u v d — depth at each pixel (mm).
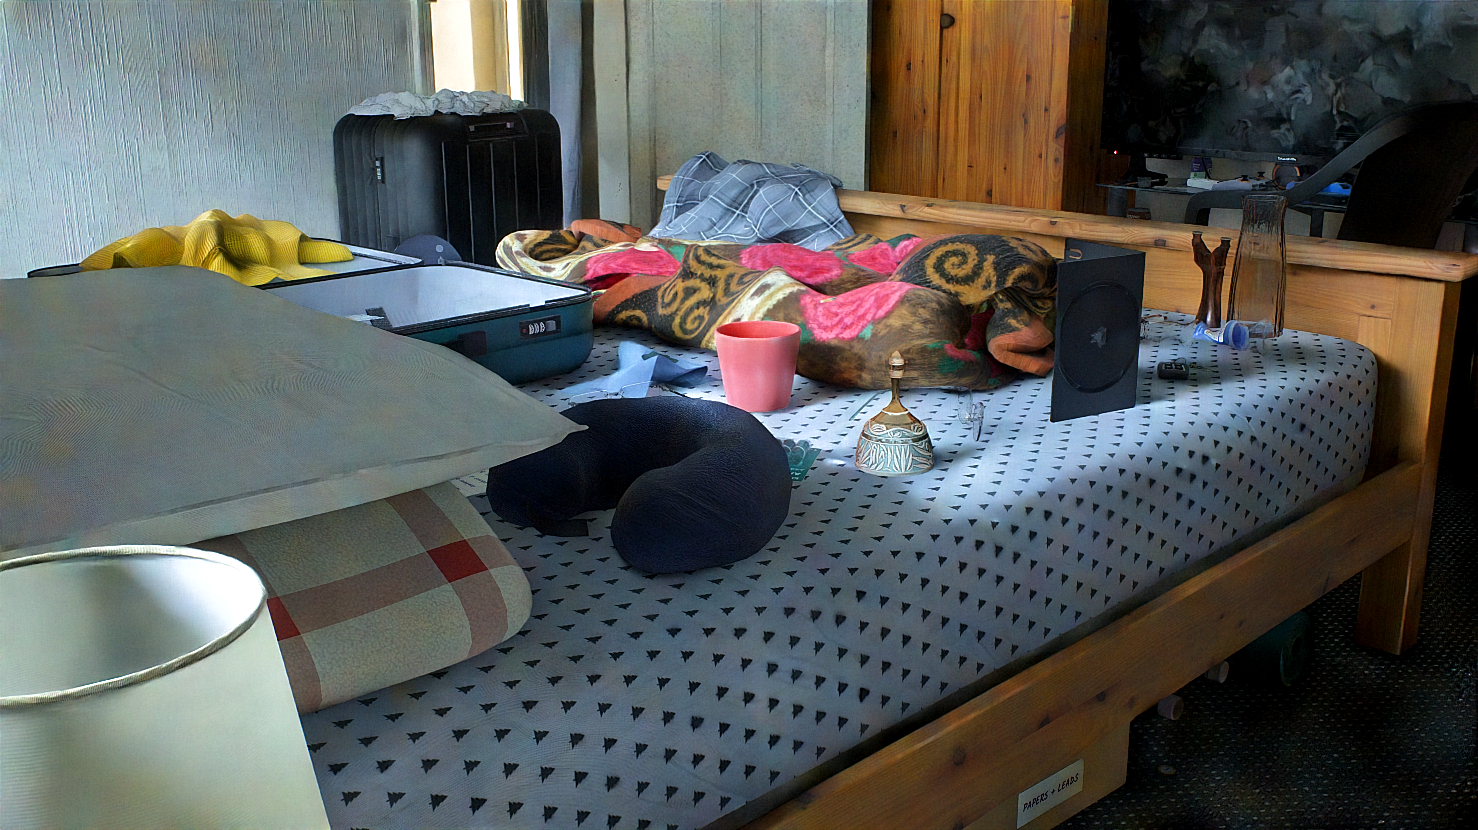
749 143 4218
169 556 586
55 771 462
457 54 5700
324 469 943
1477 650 2242
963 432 1693
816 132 4110
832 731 1297
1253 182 3643
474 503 1458
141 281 1305
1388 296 2165
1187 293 2402
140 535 878
